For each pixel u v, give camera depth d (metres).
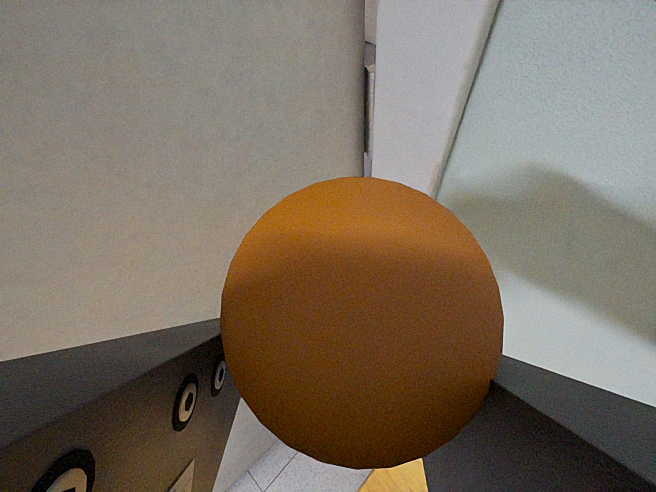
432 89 0.178
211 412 0.062
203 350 0.056
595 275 0.203
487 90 0.172
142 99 0.134
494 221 0.235
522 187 0.197
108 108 0.127
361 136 0.261
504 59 0.155
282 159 0.215
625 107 0.134
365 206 0.052
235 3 0.134
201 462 0.059
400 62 0.181
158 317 0.233
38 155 0.122
